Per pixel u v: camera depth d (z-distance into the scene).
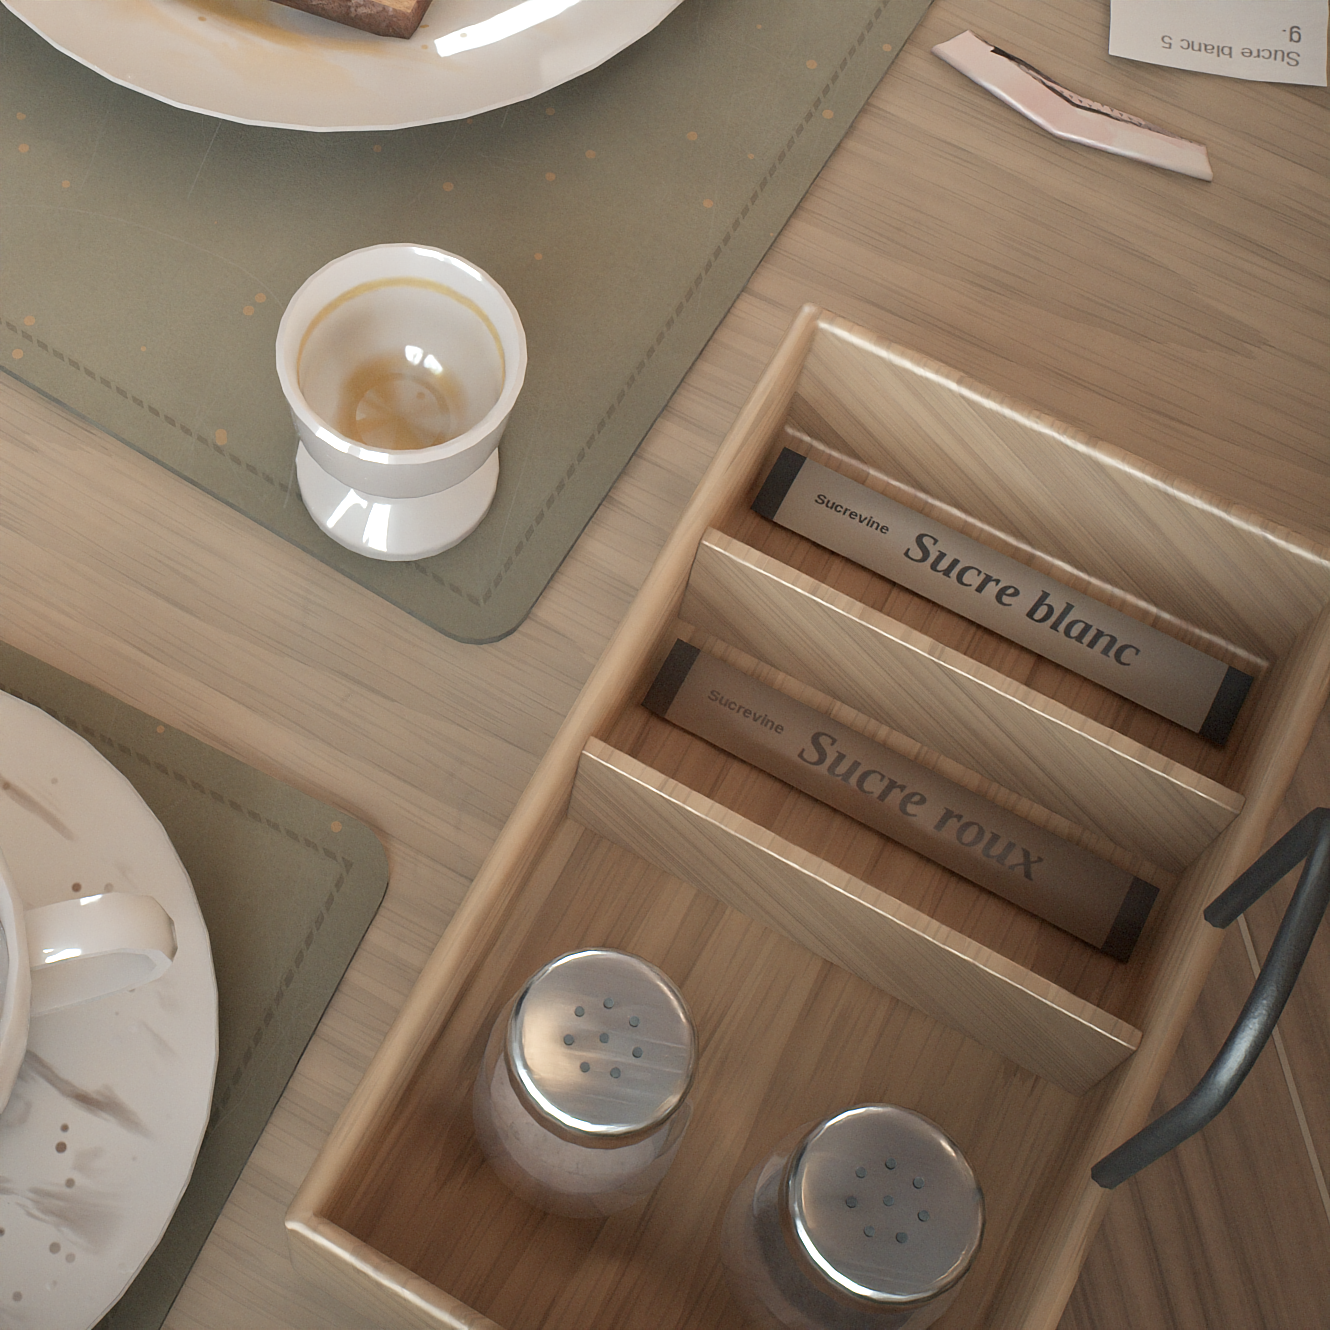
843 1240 0.434
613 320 0.596
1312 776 1.300
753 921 0.526
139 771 0.549
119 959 0.493
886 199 0.613
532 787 0.492
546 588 0.569
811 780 0.536
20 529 0.580
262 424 0.587
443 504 0.566
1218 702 0.541
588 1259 0.497
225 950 0.530
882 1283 0.431
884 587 0.560
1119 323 0.595
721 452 0.524
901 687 0.525
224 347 0.596
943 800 0.531
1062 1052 0.491
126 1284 0.481
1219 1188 1.208
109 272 0.607
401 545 0.566
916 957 0.492
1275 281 0.598
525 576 0.567
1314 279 0.598
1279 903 1.271
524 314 0.598
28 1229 0.489
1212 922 0.473
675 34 0.633
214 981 0.507
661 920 0.527
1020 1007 0.484
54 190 0.618
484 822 0.544
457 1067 0.515
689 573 0.537
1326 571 0.508
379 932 0.534
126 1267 0.484
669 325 0.595
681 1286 0.494
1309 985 1.251
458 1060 0.515
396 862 0.541
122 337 0.599
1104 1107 0.474
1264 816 0.484
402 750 0.553
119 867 0.521
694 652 0.551
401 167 0.618
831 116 0.620
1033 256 0.604
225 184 0.617
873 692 0.534
